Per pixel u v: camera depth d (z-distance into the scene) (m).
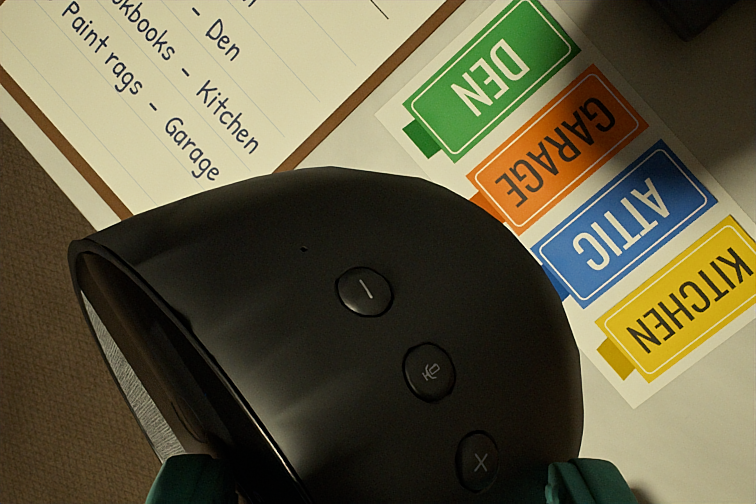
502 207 0.493
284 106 0.511
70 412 1.414
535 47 0.478
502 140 0.490
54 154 0.551
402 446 0.119
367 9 0.494
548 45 0.477
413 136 0.493
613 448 0.500
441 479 0.121
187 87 0.522
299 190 0.146
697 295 0.477
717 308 0.475
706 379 0.484
